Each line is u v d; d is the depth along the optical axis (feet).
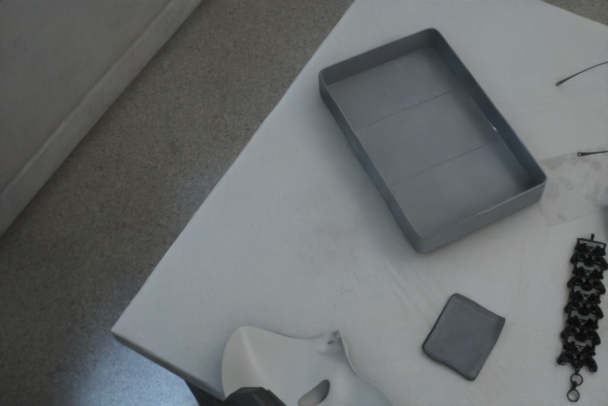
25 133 6.216
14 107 5.976
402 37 3.477
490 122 3.199
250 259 2.931
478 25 3.511
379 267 2.910
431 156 3.126
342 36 3.483
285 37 7.432
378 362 2.725
